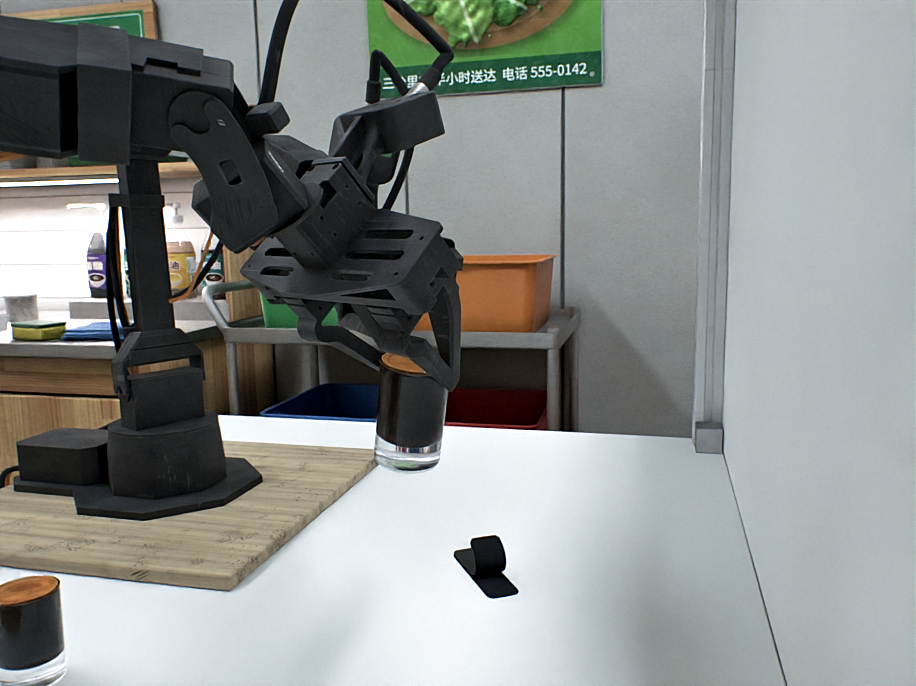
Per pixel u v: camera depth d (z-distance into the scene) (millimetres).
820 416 445
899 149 307
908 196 294
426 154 2009
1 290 2368
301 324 475
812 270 477
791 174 562
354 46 2014
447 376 464
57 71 308
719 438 1073
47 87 308
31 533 793
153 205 887
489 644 595
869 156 351
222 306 1983
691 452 1087
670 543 778
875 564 328
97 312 2077
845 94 400
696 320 1097
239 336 1669
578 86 1893
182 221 2059
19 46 314
